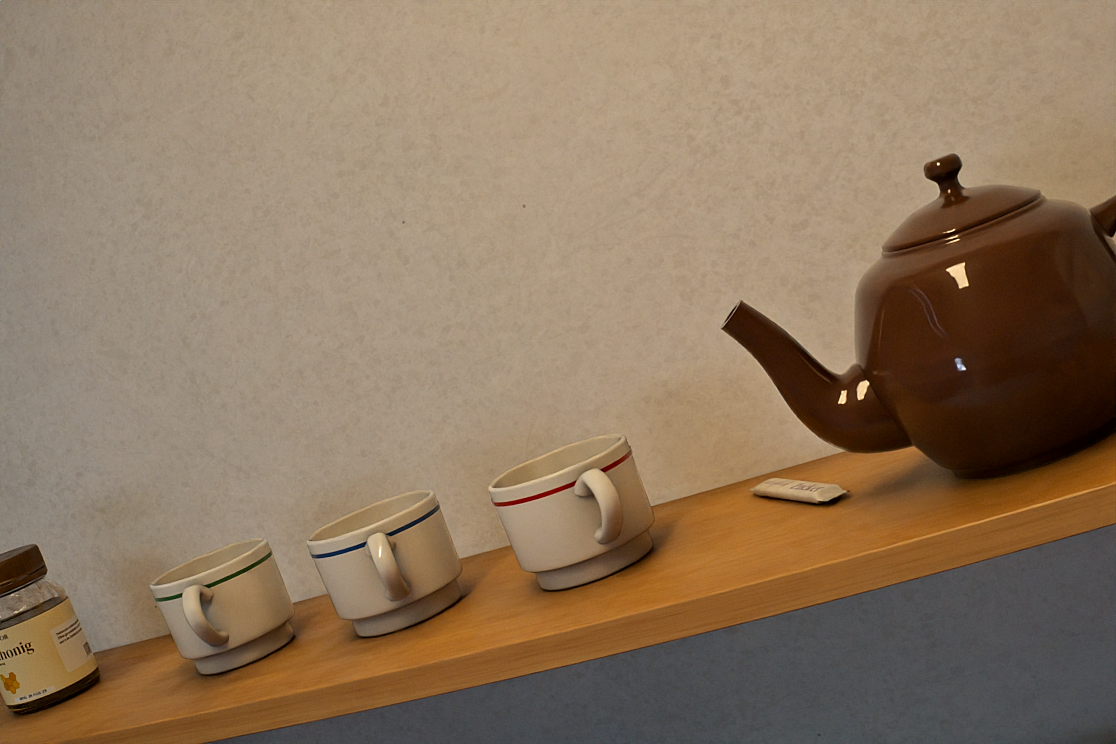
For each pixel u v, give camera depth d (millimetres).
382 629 940
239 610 976
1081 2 911
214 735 903
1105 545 966
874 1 943
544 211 1023
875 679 1022
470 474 1073
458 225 1041
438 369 1065
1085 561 971
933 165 826
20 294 1153
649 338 1020
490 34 1011
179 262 1106
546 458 960
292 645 996
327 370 1088
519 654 834
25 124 1124
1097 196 929
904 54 944
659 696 1066
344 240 1066
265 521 1126
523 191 1025
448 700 1113
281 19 1049
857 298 832
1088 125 923
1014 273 775
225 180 1084
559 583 902
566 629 824
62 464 1171
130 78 1091
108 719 957
